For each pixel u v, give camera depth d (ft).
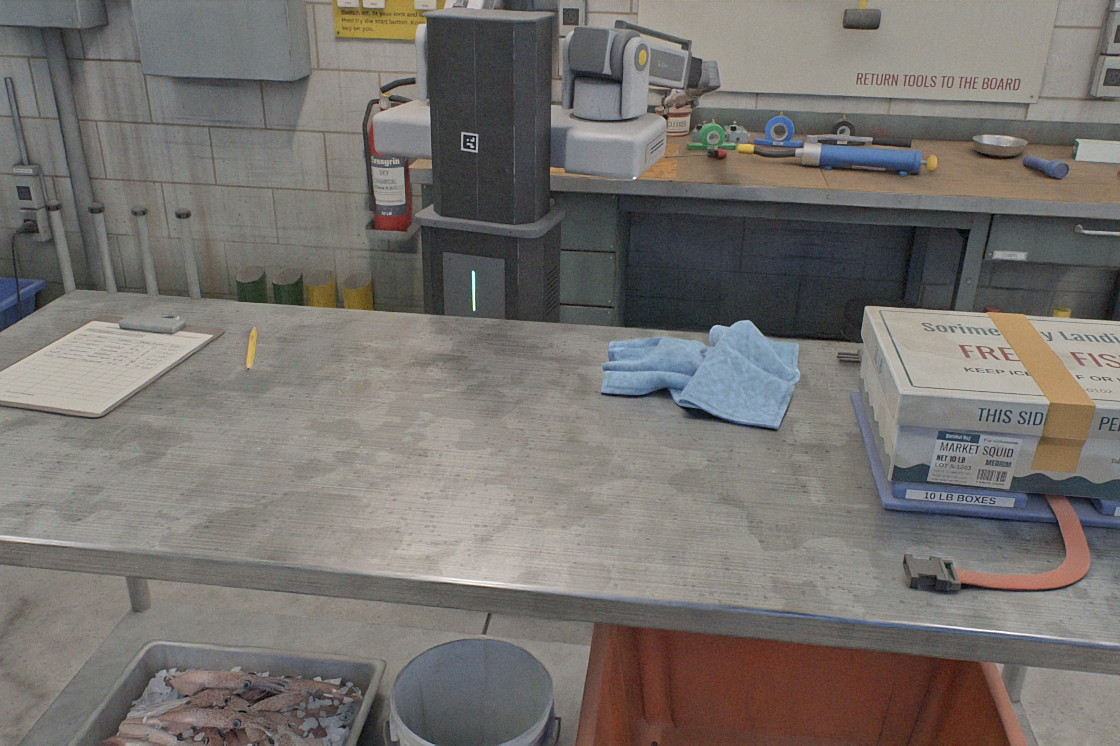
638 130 6.616
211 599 7.775
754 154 9.362
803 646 5.391
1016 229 8.339
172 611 6.458
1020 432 3.639
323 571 3.394
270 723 5.399
